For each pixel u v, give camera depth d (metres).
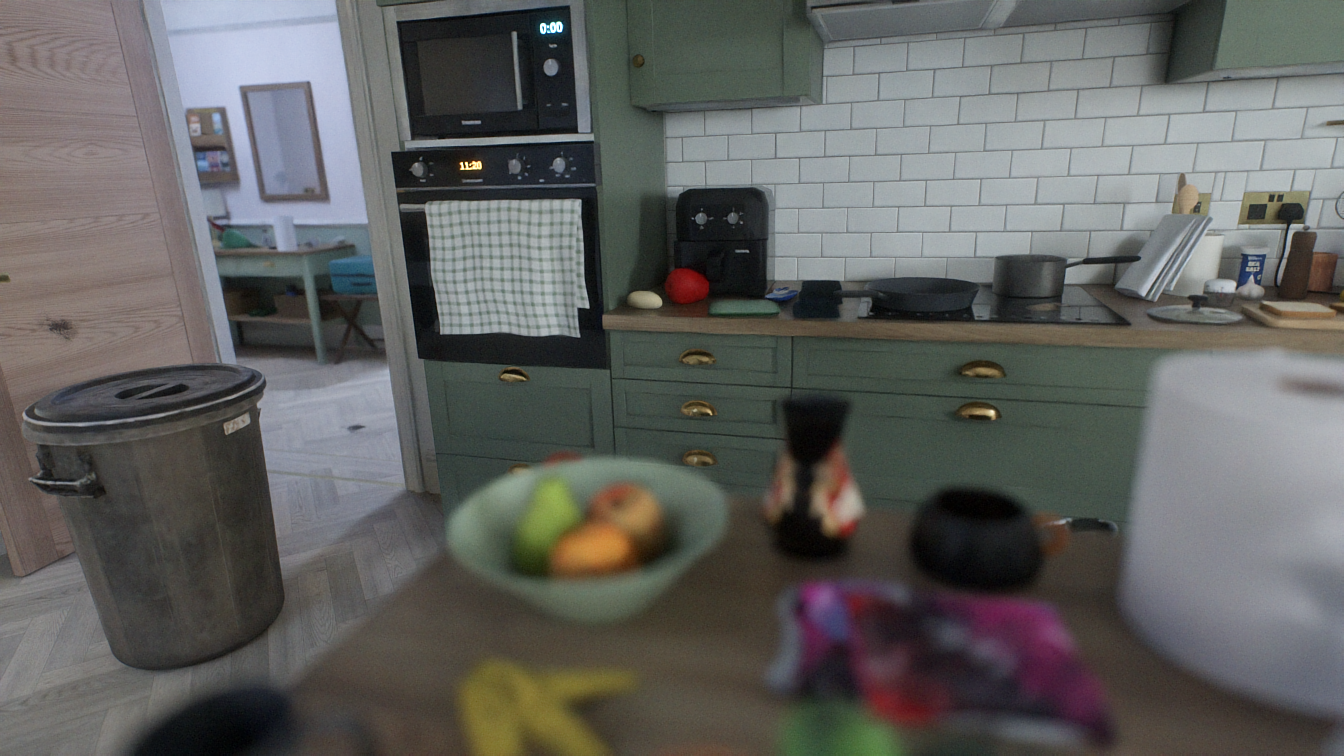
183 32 5.332
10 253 2.440
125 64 2.785
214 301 3.235
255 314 5.398
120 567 1.891
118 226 2.780
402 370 2.935
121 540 1.866
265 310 5.391
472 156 1.945
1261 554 0.503
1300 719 0.504
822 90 2.228
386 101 2.656
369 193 2.769
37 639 2.183
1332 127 1.913
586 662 0.580
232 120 5.434
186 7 5.279
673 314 1.927
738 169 2.362
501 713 0.519
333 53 5.053
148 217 2.892
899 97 2.173
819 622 0.601
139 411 1.793
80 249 2.651
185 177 3.076
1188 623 0.550
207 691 0.420
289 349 5.728
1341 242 1.974
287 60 5.168
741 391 1.940
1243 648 0.523
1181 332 1.580
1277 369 0.583
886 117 2.198
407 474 3.096
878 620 0.586
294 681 0.570
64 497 1.857
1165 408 0.557
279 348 5.772
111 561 1.886
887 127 2.206
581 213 1.903
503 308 1.968
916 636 0.562
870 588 0.620
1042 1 1.716
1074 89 2.047
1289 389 0.561
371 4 2.569
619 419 2.066
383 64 2.619
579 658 0.585
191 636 1.990
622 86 2.009
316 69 5.124
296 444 3.689
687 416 2.013
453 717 0.527
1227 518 0.515
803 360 1.869
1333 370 0.575
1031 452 1.780
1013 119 2.107
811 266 2.382
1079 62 2.025
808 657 0.564
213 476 1.937
